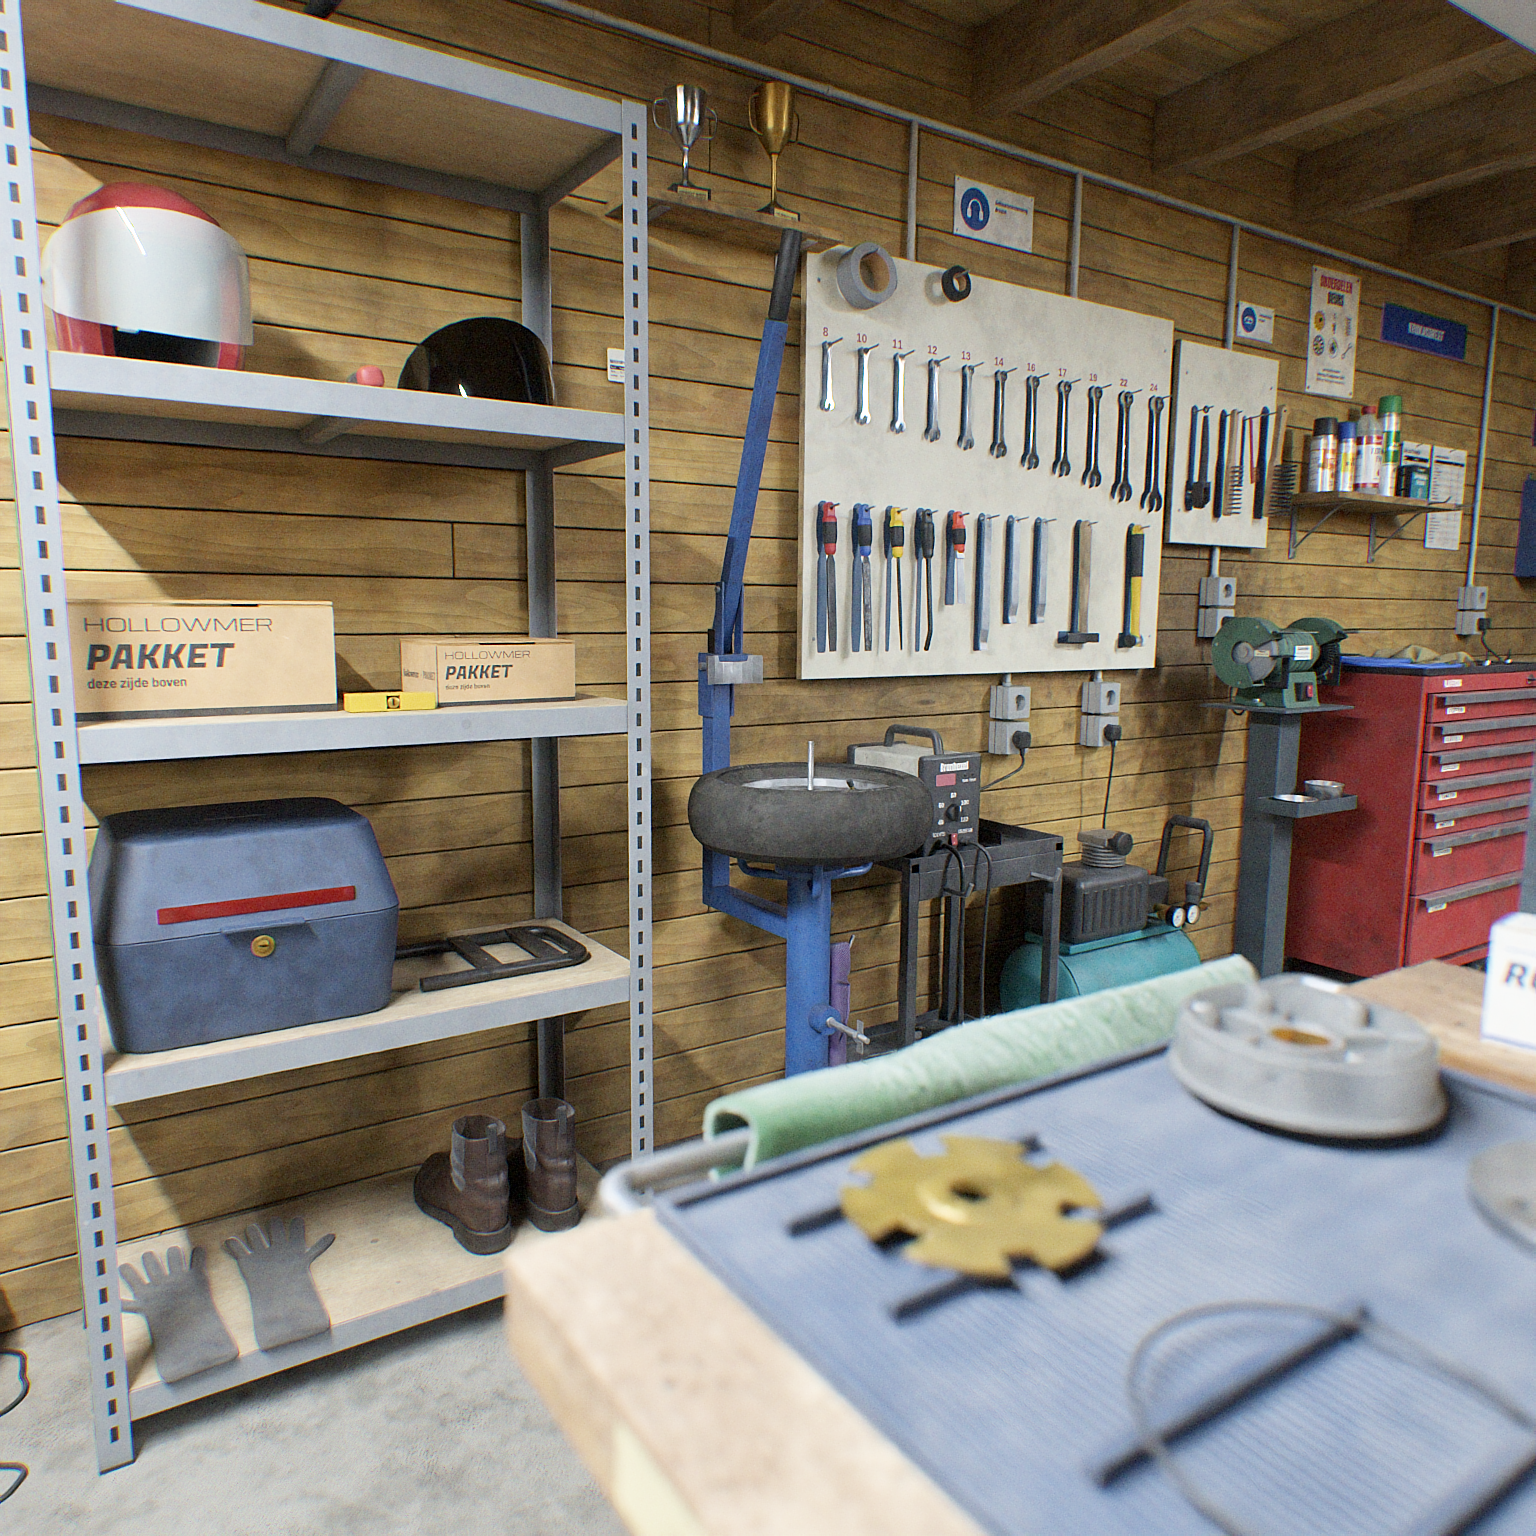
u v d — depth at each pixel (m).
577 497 2.050
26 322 1.245
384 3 1.775
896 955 2.617
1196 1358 0.319
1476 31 2.146
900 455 2.385
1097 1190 0.411
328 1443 1.489
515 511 1.990
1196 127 2.650
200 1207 1.842
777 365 1.923
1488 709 3.023
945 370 2.424
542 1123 1.793
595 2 1.958
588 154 1.752
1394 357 3.441
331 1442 1.491
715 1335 0.332
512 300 1.953
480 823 2.025
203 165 1.666
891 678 2.506
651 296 2.082
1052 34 2.236
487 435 1.805
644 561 1.693
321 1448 1.480
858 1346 0.323
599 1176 1.994
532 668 1.714
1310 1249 0.375
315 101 1.539
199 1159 1.832
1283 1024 0.501
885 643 2.425
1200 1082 0.475
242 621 1.478
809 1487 0.275
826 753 2.432
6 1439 1.492
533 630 2.017
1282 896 2.950
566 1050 2.175
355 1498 1.398
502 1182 1.749
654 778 2.208
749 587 2.276
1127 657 2.862
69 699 1.310
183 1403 1.478
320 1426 1.520
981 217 2.483
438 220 1.858
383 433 1.792
